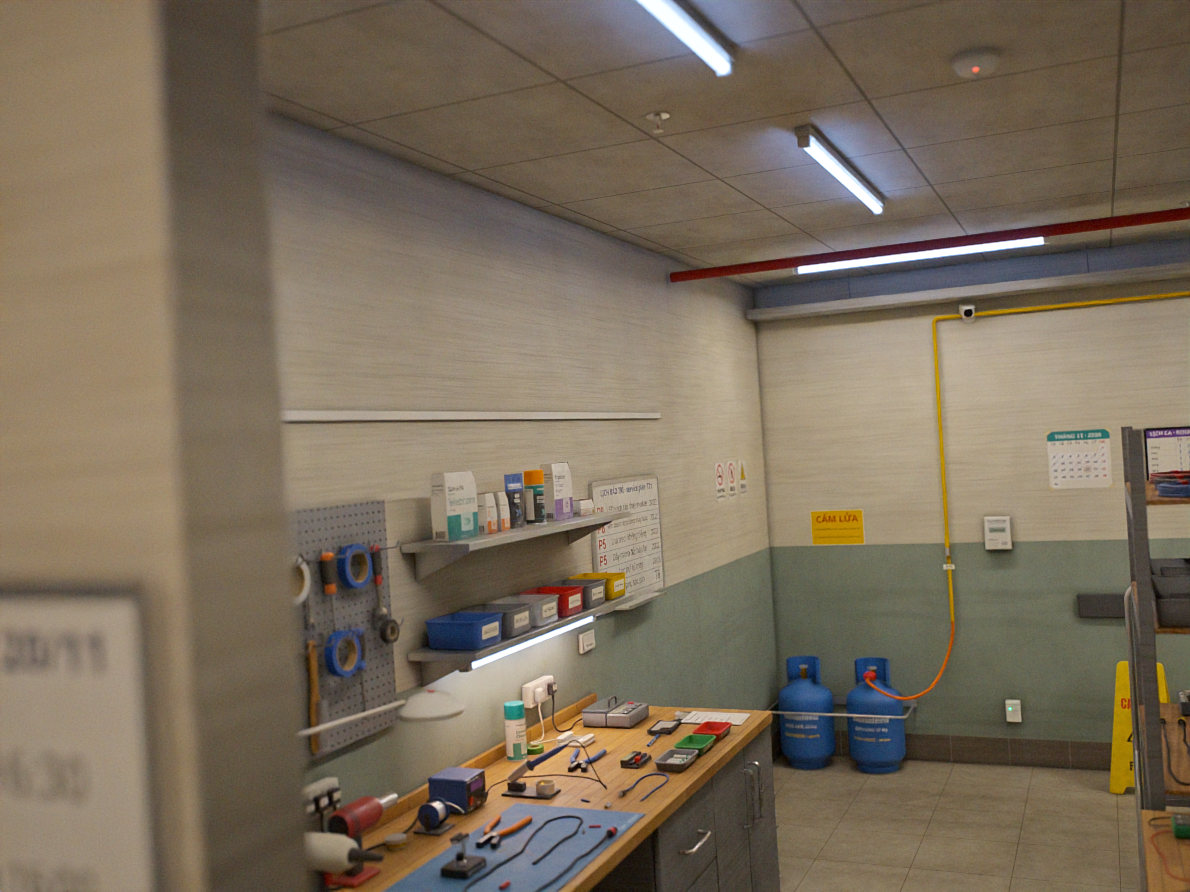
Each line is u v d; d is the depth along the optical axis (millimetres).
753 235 4851
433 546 3109
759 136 3257
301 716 1007
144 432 915
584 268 4410
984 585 6100
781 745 6335
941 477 6180
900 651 6288
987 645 6100
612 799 3080
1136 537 2832
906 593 6269
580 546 4229
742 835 3609
